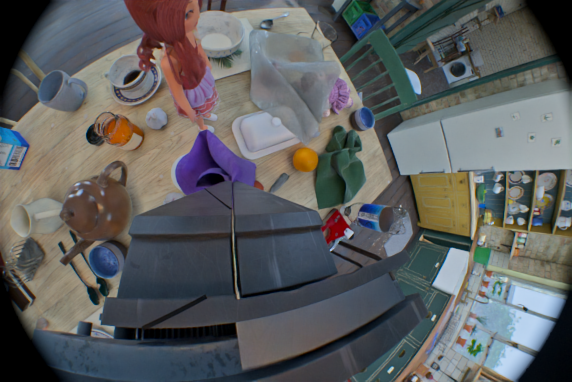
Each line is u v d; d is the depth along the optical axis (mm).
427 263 1611
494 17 1029
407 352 919
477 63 2329
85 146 231
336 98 448
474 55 2276
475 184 1239
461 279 1356
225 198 57
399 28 1224
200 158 268
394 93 1870
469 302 1148
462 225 1427
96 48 602
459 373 641
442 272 1340
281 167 430
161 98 304
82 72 204
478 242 1351
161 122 288
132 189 286
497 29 1536
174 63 116
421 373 807
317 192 473
